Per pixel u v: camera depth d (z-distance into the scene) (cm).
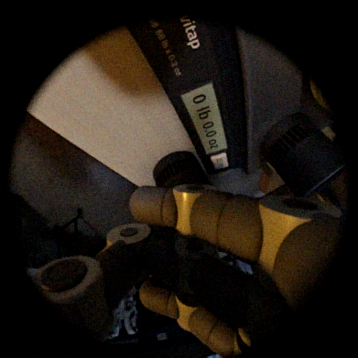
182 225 6.6
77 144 15.3
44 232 177.0
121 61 10.9
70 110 12.4
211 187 7.1
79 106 12.5
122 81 12.3
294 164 16.3
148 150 19.8
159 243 8.1
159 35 8.9
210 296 5.7
